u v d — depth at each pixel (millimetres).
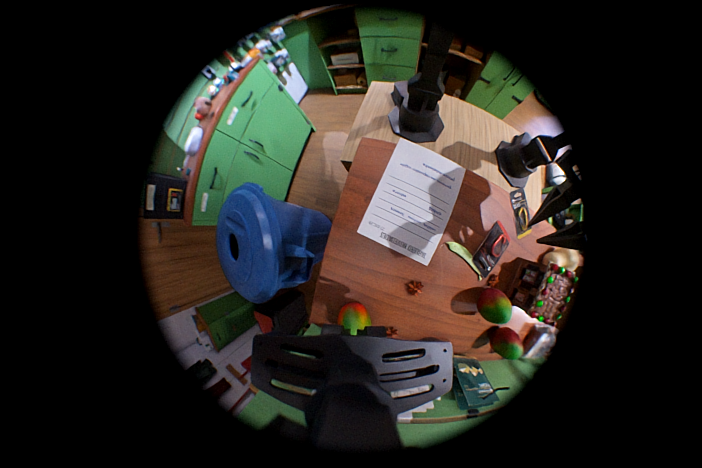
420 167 202
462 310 196
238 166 548
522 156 205
